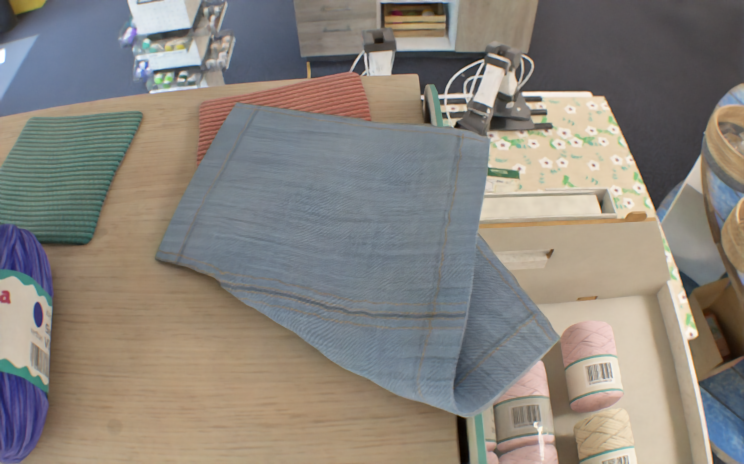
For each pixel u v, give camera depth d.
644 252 0.726
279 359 0.325
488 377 0.292
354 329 0.317
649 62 3.281
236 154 0.407
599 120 1.966
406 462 0.289
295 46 3.342
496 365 0.295
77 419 0.298
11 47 3.641
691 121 2.970
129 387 0.312
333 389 0.314
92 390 0.310
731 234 1.515
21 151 0.426
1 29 3.772
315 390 0.314
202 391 0.313
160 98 0.459
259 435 0.298
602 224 0.661
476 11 2.891
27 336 0.282
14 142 0.440
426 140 0.395
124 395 0.309
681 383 0.745
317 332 0.316
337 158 0.399
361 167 0.394
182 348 0.328
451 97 2.033
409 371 0.290
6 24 3.752
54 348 0.325
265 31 3.451
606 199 0.692
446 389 0.273
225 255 0.352
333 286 0.336
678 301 1.532
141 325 0.337
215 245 0.359
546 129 1.932
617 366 0.710
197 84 2.528
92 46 3.508
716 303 2.143
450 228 0.341
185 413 0.304
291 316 0.321
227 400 0.310
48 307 0.319
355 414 0.305
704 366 1.922
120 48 3.457
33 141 0.432
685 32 3.527
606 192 0.690
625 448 0.633
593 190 0.687
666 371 0.768
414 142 0.397
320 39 3.034
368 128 0.414
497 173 1.653
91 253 0.369
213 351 0.328
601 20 3.539
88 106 0.460
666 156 2.803
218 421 0.302
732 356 2.040
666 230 2.258
